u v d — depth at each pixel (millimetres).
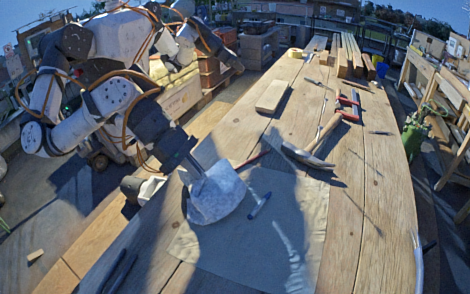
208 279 365
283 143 614
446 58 1477
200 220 461
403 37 3205
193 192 448
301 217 457
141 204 1187
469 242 819
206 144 685
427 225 1089
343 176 538
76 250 1190
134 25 580
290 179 548
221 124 768
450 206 1143
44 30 1888
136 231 453
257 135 705
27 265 1026
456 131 1436
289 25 5003
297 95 917
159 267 386
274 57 4108
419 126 1436
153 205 511
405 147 1595
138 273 373
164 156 429
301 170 570
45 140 376
